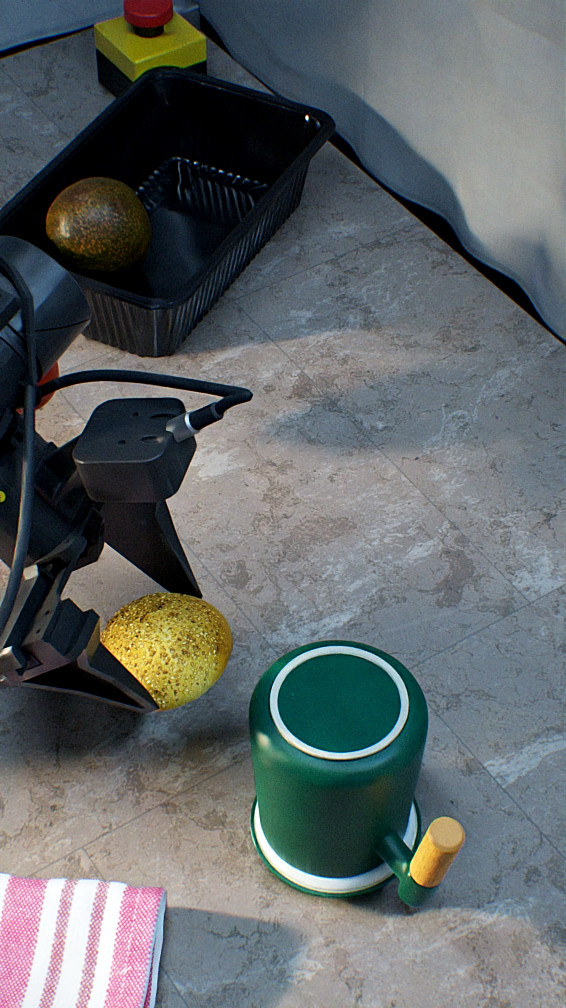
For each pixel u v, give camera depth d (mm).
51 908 860
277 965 858
